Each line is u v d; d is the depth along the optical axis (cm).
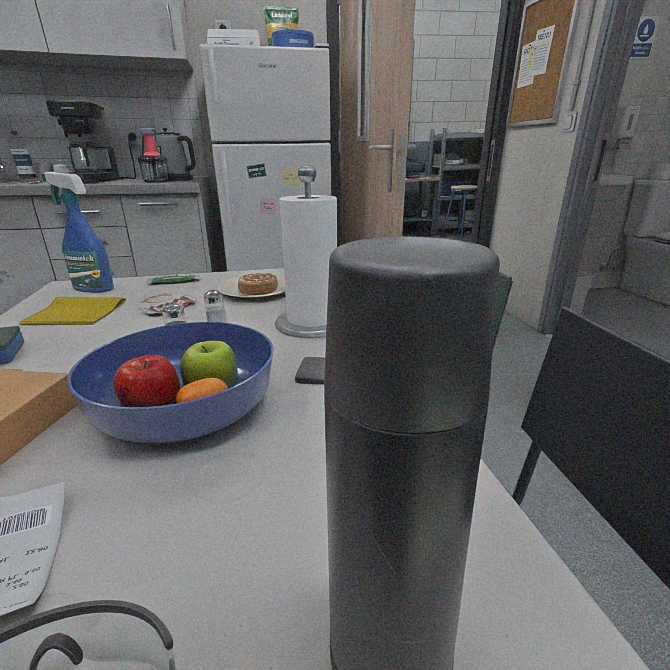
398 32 159.3
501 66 270.5
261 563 35.3
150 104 237.8
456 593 23.1
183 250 214.1
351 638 24.3
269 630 30.5
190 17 227.6
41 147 236.2
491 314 17.4
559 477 147.5
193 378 55.3
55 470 46.2
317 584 33.5
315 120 198.5
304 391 60.2
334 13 238.1
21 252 201.1
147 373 51.4
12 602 32.0
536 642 29.7
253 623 31.0
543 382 69.5
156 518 39.8
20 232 197.9
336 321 18.1
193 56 234.0
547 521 130.4
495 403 190.0
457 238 543.2
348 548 21.9
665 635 101.4
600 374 58.3
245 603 32.3
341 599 24.0
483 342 17.3
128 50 201.3
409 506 19.2
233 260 215.7
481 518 39.2
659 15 273.3
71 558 36.3
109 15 195.5
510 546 36.5
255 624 30.9
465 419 18.0
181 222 208.9
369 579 21.6
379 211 199.5
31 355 72.7
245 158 198.9
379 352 16.8
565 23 224.0
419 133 554.1
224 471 45.4
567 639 29.9
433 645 23.4
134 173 231.8
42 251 202.5
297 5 234.4
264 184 204.8
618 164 305.1
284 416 54.6
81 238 100.4
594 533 126.5
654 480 50.0
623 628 102.6
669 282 298.2
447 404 17.3
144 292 104.7
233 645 29.7
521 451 160.0
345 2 225.9
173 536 37.9
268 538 37.5
